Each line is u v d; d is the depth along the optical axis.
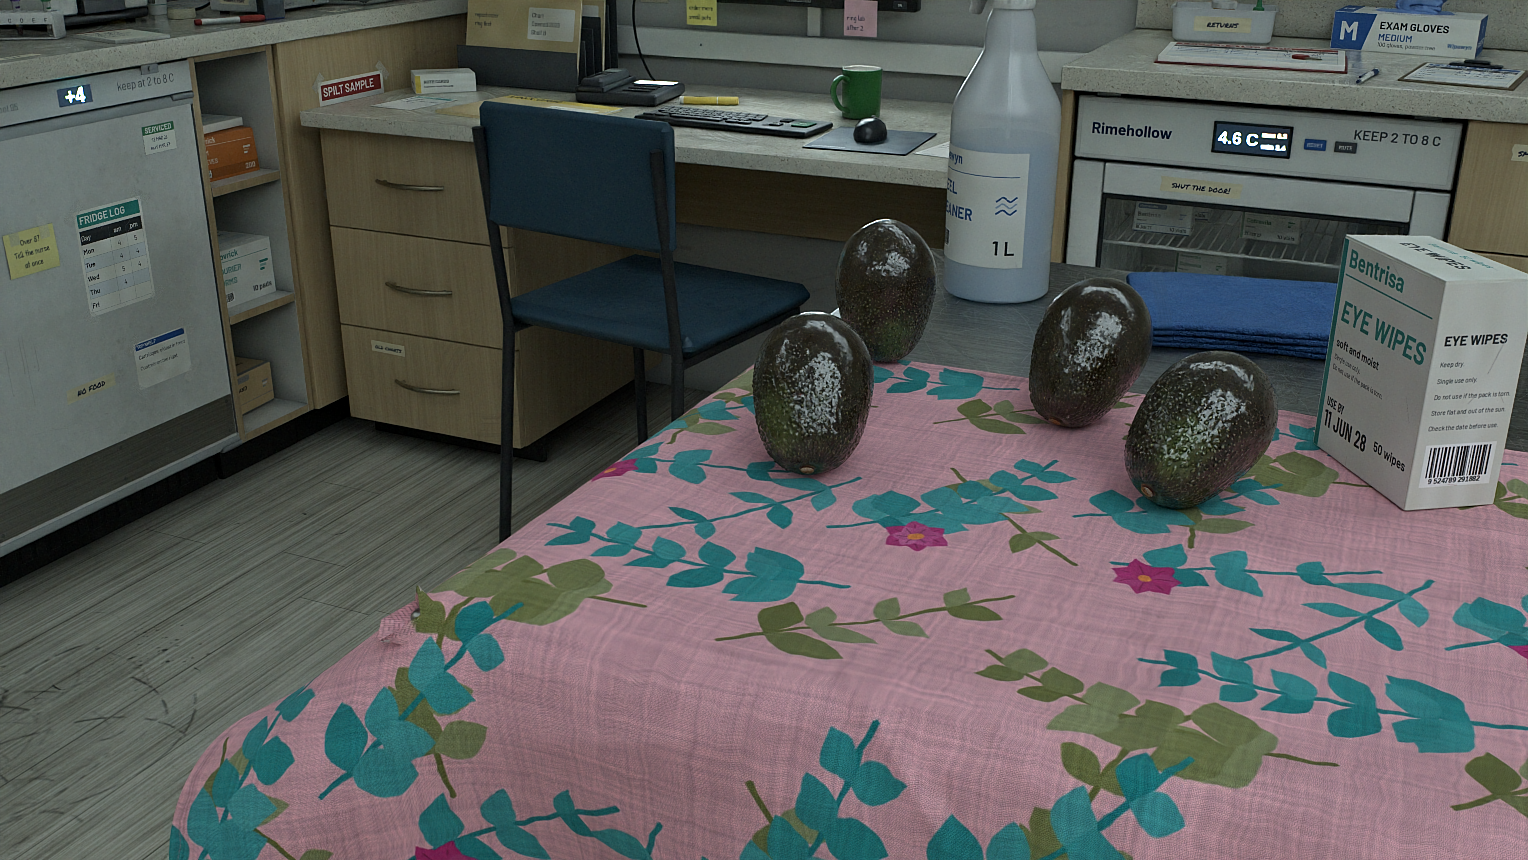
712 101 3.006
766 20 3.168
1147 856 0.546
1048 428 0.900
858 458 0.854
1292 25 2.718
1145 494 0.779
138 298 2.666
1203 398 0.763
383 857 0.704
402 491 2.990
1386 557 0.738
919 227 3.158
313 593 2.579
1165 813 0.547
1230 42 2.631
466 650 0.667
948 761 0.580
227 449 2.931
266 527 2.827
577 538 0.737
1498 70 2.305
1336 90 2.175
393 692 0.679
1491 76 2.240
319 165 3.053
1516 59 2.467
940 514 0.782
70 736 2.156
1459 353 0.757
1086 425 0.905
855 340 0.822
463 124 2.785
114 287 2.612
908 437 0.885
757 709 0.611
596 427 3.328
